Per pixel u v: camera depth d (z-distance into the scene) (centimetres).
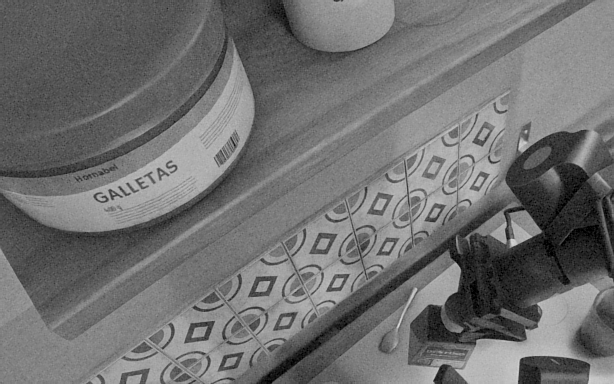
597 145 33.1
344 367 79.4
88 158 23.2
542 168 34.1
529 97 77.6
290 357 87.1
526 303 44.1
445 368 46.3
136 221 27.8
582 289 83.4
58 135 21.6
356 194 65.6
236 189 29.7
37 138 21.4
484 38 34.0
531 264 41.2
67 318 27.0
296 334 82.9
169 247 28.5
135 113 22.7
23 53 23.5
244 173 30.1
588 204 32.7
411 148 67.4
